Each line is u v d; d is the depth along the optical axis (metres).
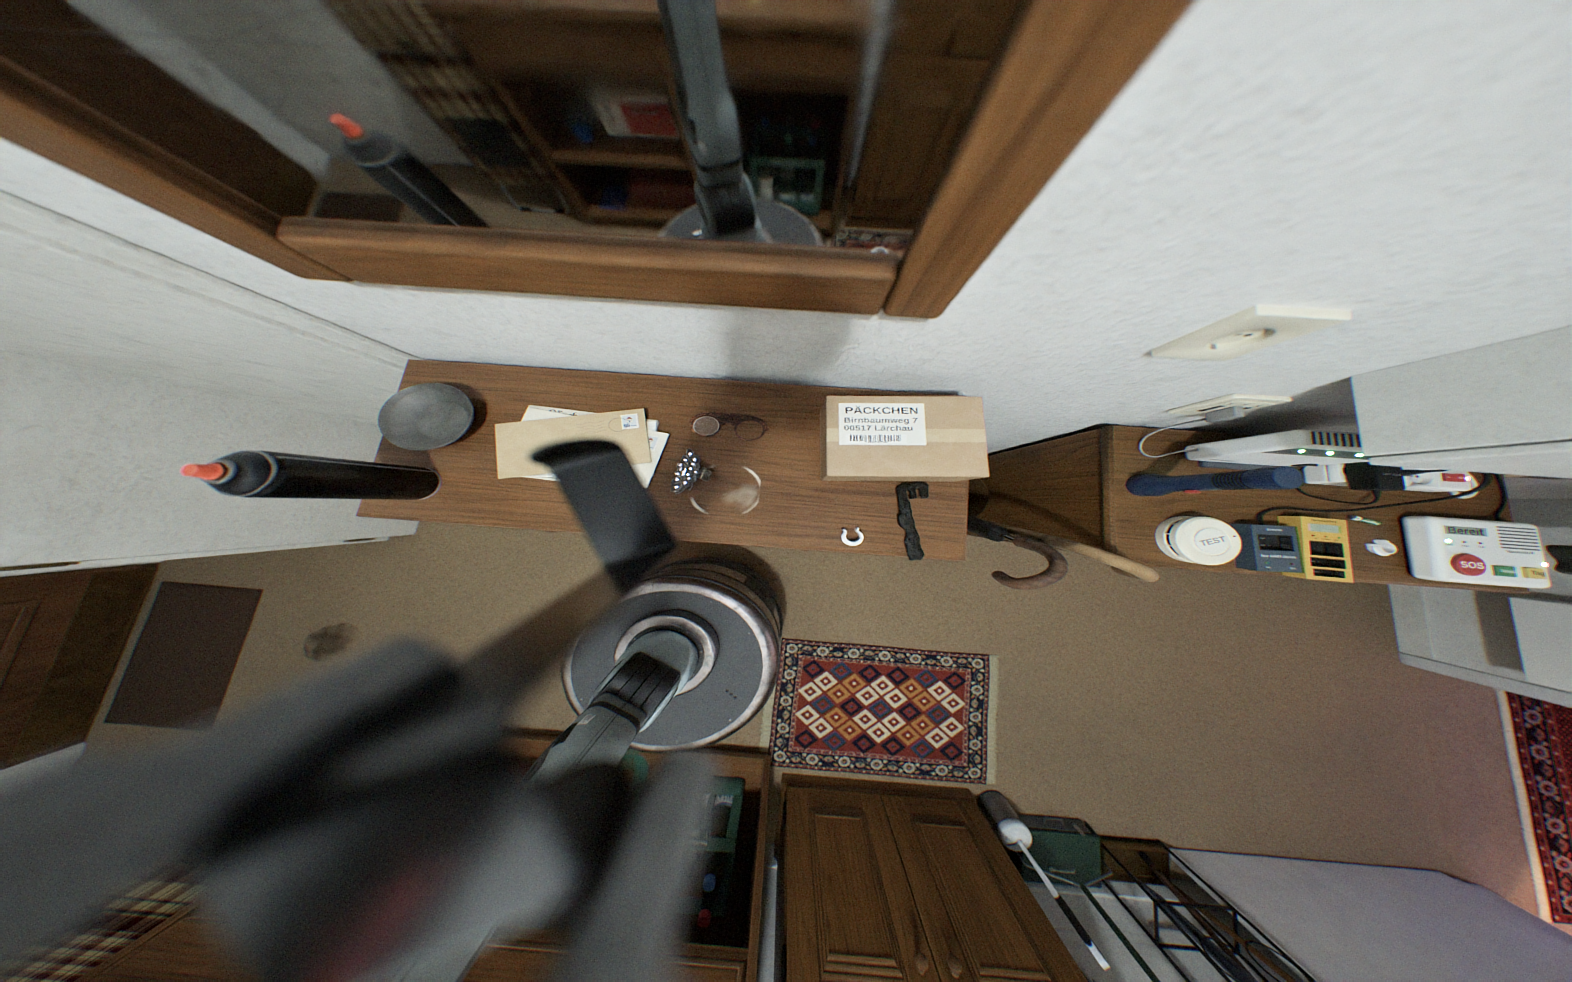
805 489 0.473
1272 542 0.546
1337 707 1.235
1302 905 1.006
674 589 0.889
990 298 0.292
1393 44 0.128
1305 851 1.161
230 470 0.305
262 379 0.662
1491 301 0.254
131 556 0.766
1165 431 0.587
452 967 0.253
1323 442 0.439
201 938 0.617
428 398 0.484
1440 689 1.244
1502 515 0.562
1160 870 1.140
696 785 0.055
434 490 0.469
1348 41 0.128
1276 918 0.966
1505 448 0.294
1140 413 0.552
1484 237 0.203
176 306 0.377
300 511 1.023
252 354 0.519
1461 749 1.212
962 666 1.258
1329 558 0.527
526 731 1.231
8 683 1.089
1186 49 0.134
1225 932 1.013
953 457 0.398
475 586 1.315
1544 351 0.282
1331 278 0.243
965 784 1.198
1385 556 0.552
